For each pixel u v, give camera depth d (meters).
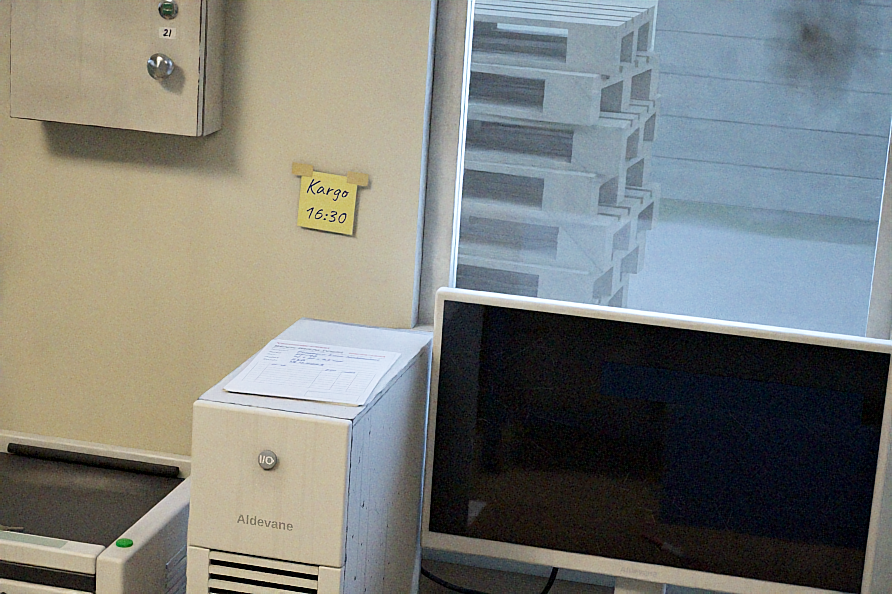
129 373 2.617
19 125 2.571
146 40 2.408
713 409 2.207
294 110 2.478
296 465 1.977
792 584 2.235
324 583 2.000
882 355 2.148
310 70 2.461
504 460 2.280
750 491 2.219
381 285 2.505
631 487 2.251
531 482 2.278
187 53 2.400
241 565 2.024
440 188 2.495
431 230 2.511
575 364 2.233
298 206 2.507
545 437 2.261
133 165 2.547
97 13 2.415
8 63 2.555
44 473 2.516
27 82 2.458
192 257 2.557
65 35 2.432
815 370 2.170
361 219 2.491
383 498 2.142
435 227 2.508
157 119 2.429
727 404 2.201
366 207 2.486
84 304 2.609
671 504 2.245
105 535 2.320
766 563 2.234
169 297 2.578
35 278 2.617
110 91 2.435
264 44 2.467
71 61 2.438
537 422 2.259
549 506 2.280
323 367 2.132
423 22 2.413
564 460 2.262
